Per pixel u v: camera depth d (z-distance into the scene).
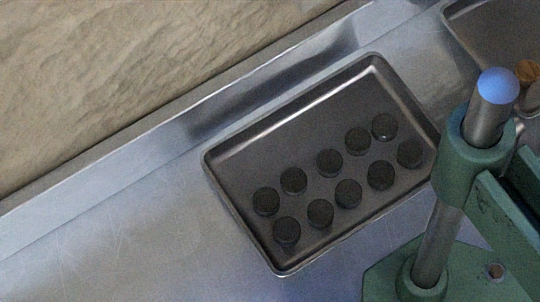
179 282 1.129
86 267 1.139
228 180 1.179
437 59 1.244
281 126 1.207
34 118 0.986
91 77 0.987
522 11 1.268
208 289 1.125
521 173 0.739
